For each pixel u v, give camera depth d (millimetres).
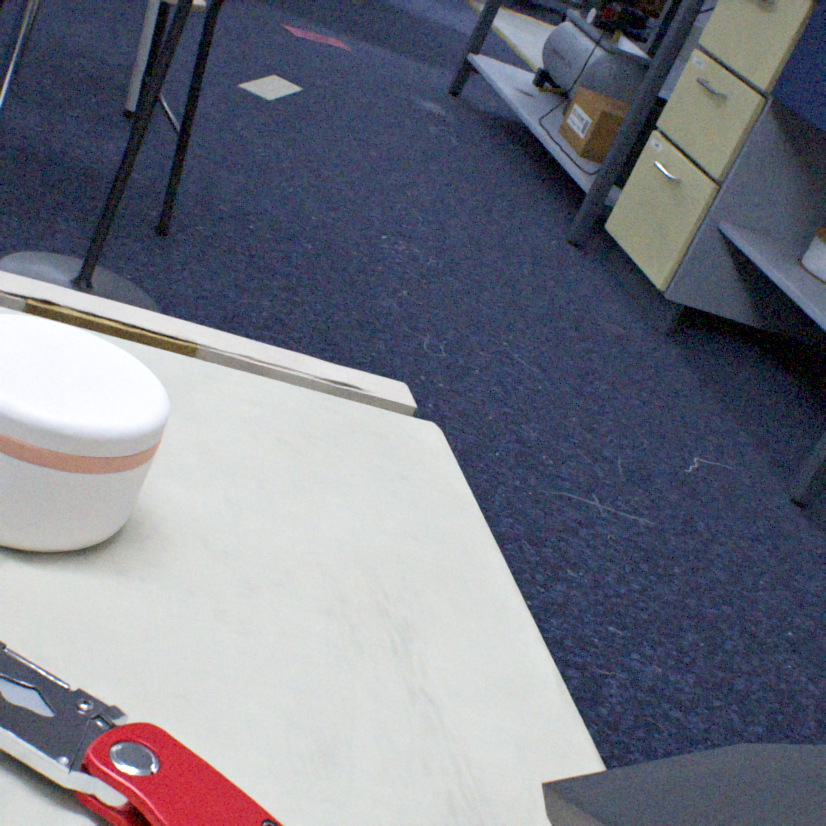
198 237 3249
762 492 3212
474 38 5444
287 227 3532
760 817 57
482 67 5313
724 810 60
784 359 4169
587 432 3127
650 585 2614
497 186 4624
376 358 3038
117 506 456
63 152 3388
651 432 3272
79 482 439
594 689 2237
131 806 362
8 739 364
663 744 2177
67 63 4003
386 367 3017
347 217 3776
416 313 3358
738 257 3876
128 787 358
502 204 4461
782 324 3996
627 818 61
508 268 3923
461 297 3574
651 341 3846
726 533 2943
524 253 4101
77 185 3241
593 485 2898
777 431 3604
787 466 3415
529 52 7023
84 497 443
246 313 2982
